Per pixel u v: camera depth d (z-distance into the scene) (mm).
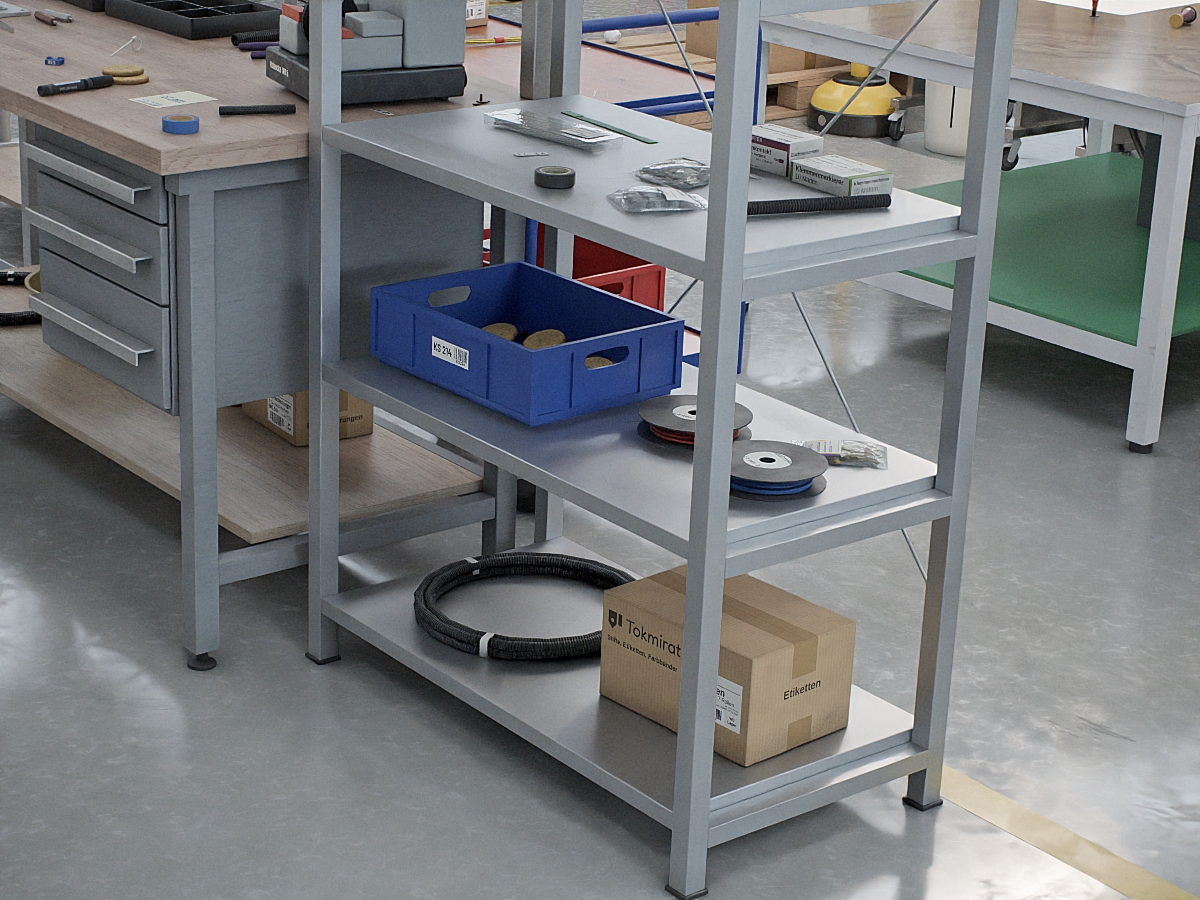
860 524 3401
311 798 3634
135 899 3344
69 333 4111
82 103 3935
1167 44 5589
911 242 3328
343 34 3929
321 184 3799
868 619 4338
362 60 3962
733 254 3100
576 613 4011
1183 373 5767
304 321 4014
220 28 4497
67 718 3848
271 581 4390
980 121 3337
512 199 3418
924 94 8033
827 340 5899
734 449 3503
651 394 3780
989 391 5580
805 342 5876
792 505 3388
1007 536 4741
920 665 3623
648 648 3621
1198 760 3870
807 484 3440
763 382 5575
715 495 3205
